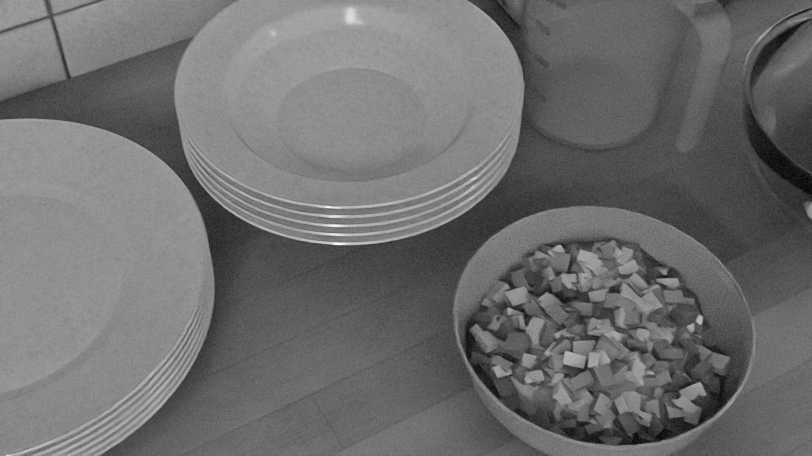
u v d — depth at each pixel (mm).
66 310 681
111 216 725
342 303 731
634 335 652
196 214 710
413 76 803
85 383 640
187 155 743
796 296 736
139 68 871
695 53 885
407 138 769
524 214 780
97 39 856
